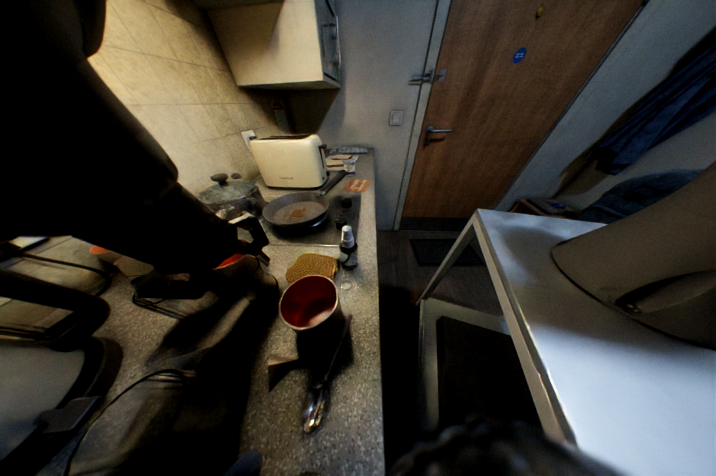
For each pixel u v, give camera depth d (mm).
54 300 181
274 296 297
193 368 217
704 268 203
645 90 887
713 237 197
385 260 1480
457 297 1181
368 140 1178
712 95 716
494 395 576
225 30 553
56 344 193
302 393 196
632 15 726
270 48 575
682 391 189
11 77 60
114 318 276
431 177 1340
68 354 196
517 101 962
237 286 251
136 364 224
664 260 225
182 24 462
